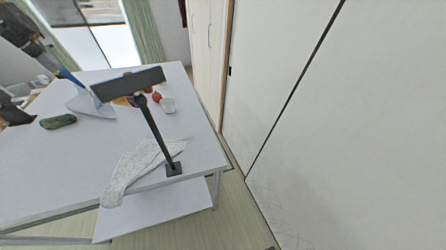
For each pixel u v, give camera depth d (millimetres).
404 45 293
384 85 335
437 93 271
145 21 2589
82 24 2483
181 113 705
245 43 860
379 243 427
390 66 318
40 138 594
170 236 1118
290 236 879
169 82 934
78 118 683
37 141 582
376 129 368
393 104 329
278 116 708
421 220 333
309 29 487
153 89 872
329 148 501
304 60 532
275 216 997
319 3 439
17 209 404
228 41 1035
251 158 1188
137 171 465
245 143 1227
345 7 366
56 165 503
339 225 539
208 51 1469
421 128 299
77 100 696
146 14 2511
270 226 1114
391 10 298
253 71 854
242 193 1346
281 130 714
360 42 356
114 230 949
